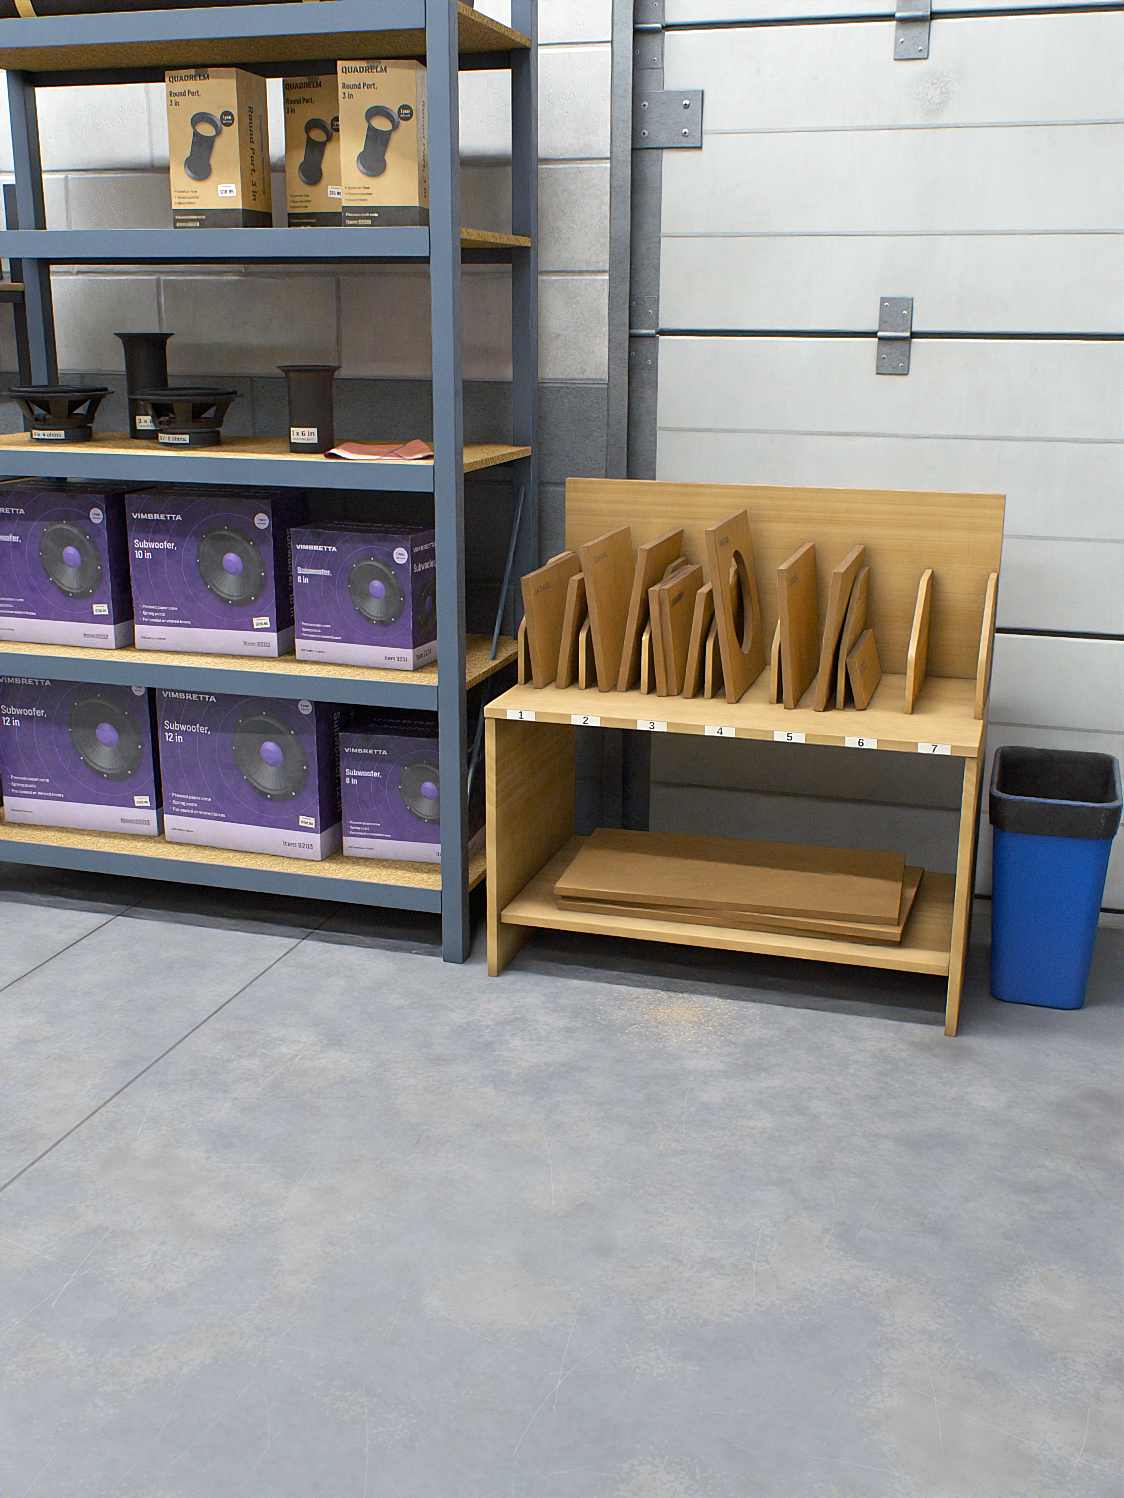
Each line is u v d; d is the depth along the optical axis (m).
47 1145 2.234
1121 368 2.847
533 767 2.907
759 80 2.899
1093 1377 1.760
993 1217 2.069
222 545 2.909
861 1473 1.612
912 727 2.551
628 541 2.952
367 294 3.151
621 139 2.934
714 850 2.967
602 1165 2.190
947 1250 1.996
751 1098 2.378
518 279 2.918
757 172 2.942
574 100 2.937
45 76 3.123
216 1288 1.910
